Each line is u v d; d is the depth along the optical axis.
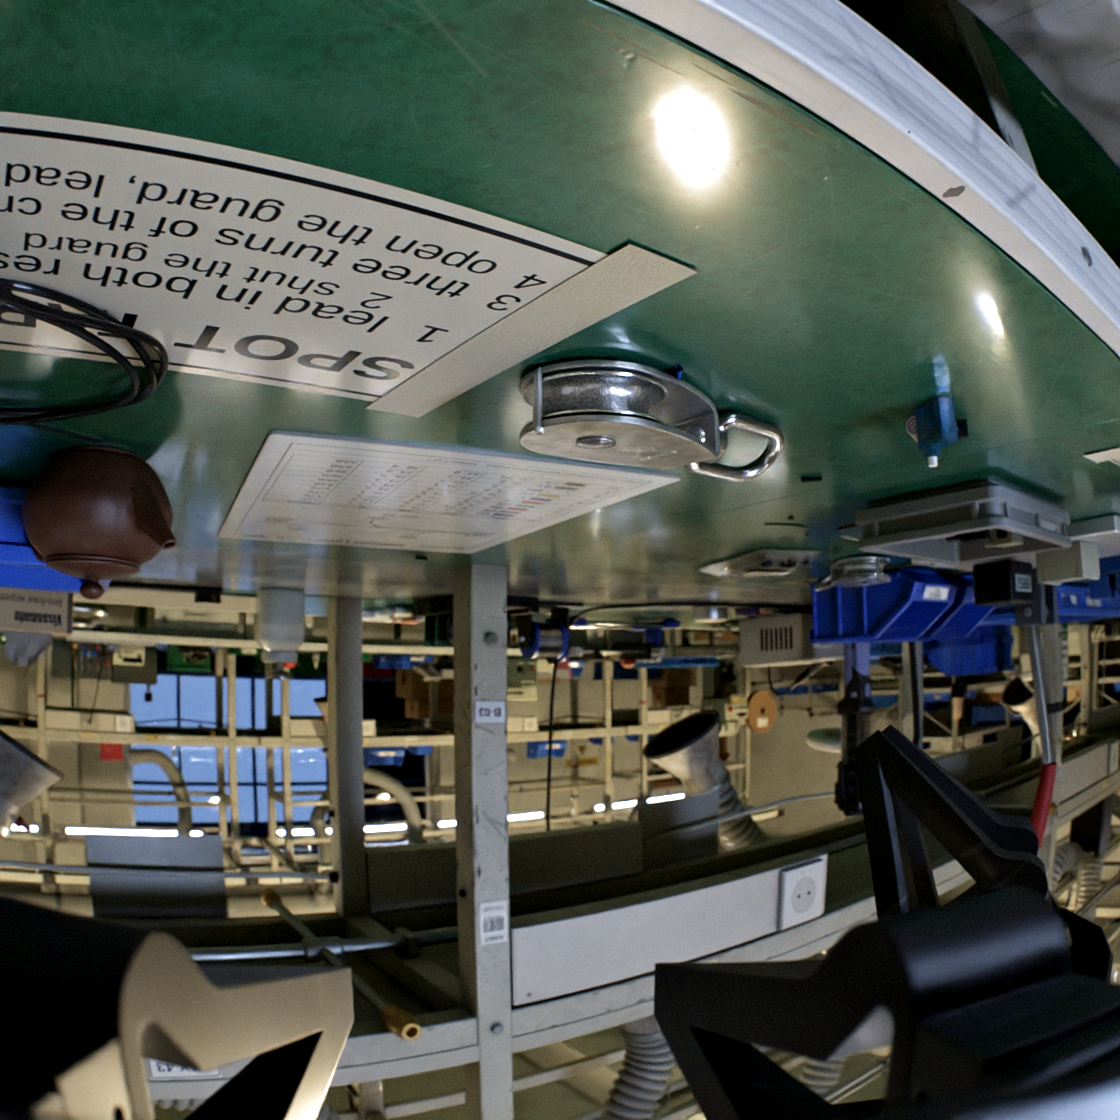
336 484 0.445
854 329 0.241
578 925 0.796
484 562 0.776
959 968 0.058
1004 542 0.516
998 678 7.118
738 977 0.092
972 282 0.200
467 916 0.749
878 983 0.062
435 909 1.133
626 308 0.234
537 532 0.615
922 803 0.208
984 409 0.310
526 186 0.169
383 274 0.208
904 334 0.241
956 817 0.198
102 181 0.148
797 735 9.322
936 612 0.903
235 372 0.274
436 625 1.143
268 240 0.185
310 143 0.148
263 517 0.535
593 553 0.723
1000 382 0.277
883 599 0.868
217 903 1.000
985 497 0.426
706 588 1.042
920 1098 0.051
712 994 0.099
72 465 0.340
